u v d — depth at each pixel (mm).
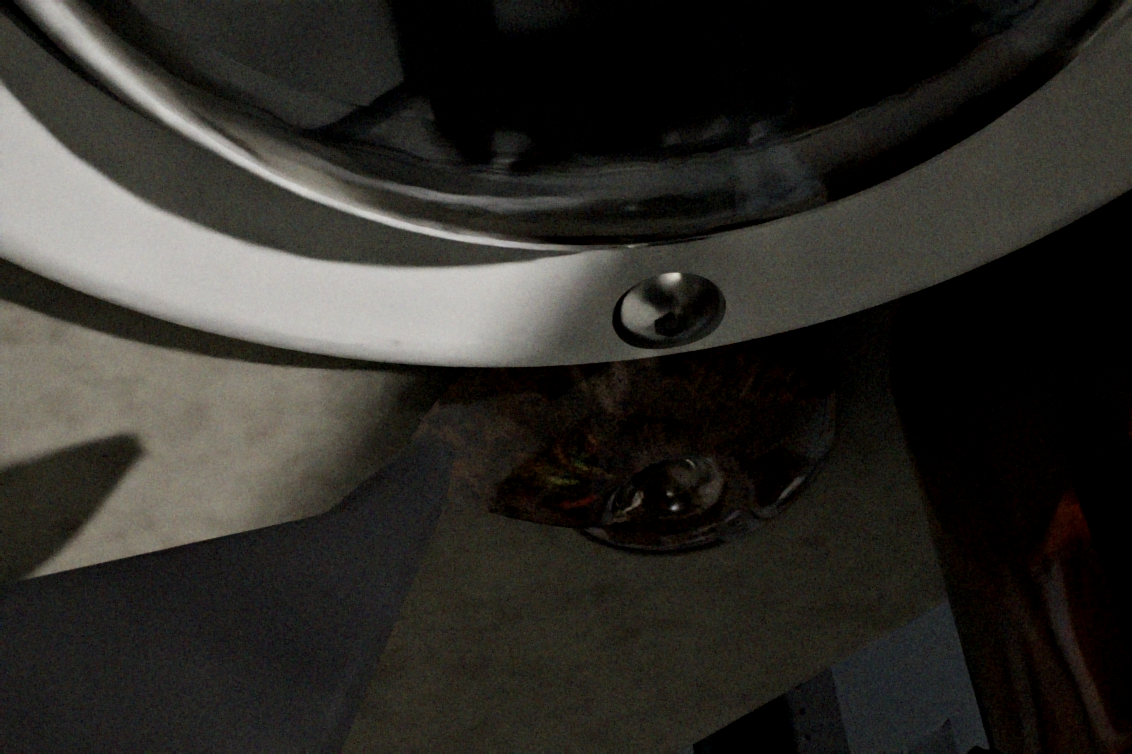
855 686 522
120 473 257
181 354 245
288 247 210
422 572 276
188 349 244
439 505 171
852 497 275
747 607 288
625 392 241
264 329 217
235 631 132
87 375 245
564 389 240
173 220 206
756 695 302
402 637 284
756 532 278
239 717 123
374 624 144
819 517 277
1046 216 218
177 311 214
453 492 248
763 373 245
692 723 305
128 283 211
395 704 294
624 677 296
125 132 198
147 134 198
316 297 215
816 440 255
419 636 285
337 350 221
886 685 516
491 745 304
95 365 244
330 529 153
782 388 247
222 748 118
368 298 216
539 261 215
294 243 209
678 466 256
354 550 152
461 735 301
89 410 249
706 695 301
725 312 223
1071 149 212
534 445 244
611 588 282
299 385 250
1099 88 207
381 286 215
